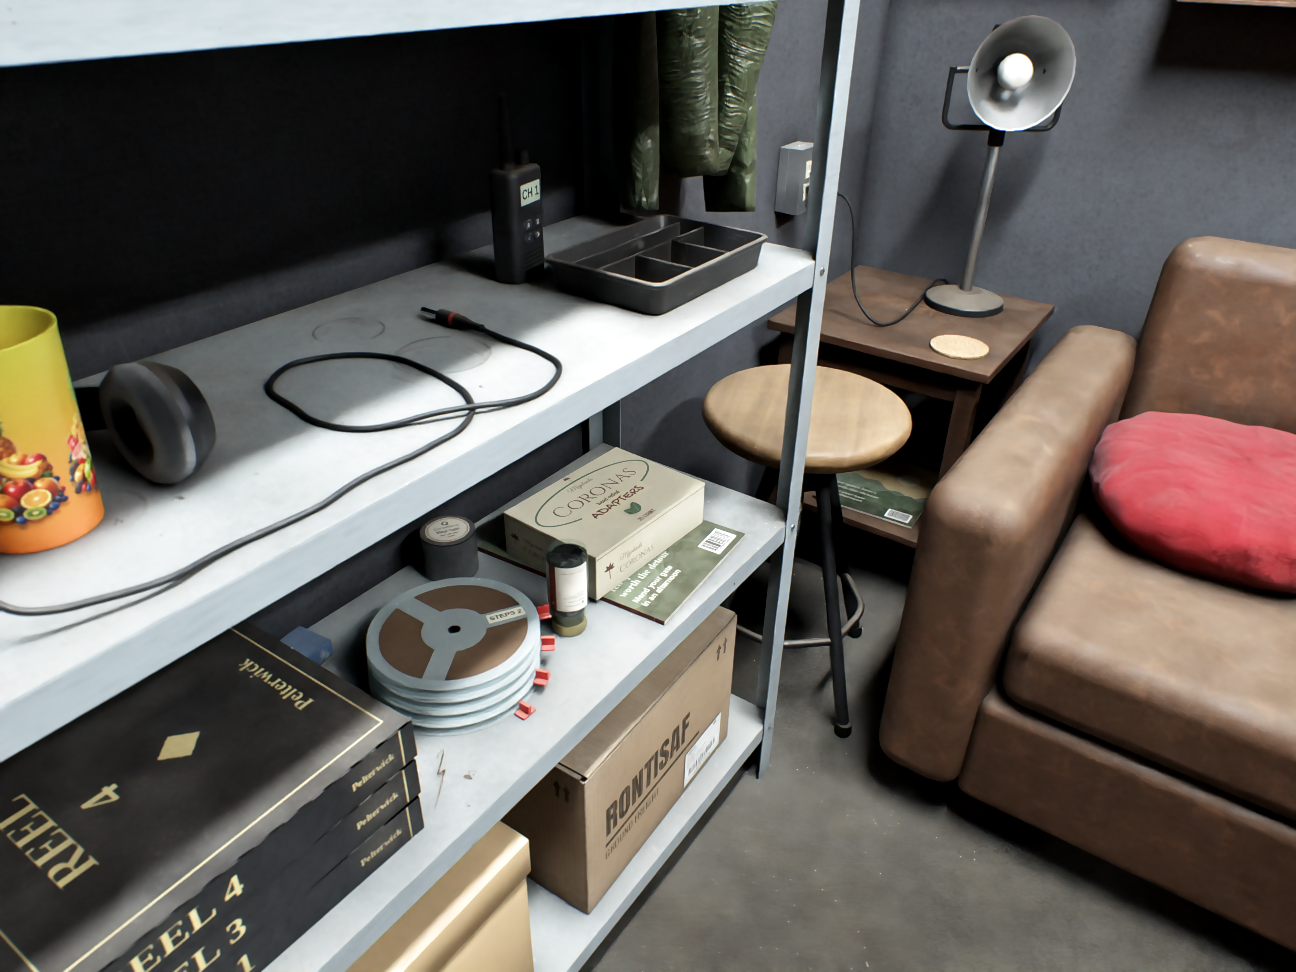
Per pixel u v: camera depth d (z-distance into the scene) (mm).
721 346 1674
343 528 575
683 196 1417
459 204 1042
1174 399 1560
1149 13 1576
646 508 1127
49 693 449
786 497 1249
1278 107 1528
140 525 562
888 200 1976
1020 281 1886
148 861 632
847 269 2058
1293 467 1331
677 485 1176
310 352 795
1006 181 1822
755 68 1166
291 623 1028
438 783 844
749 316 948
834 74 974
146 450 601
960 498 1153
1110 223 1746
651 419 1546
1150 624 1198
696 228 1053
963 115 1817
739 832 1394
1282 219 1588
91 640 471
